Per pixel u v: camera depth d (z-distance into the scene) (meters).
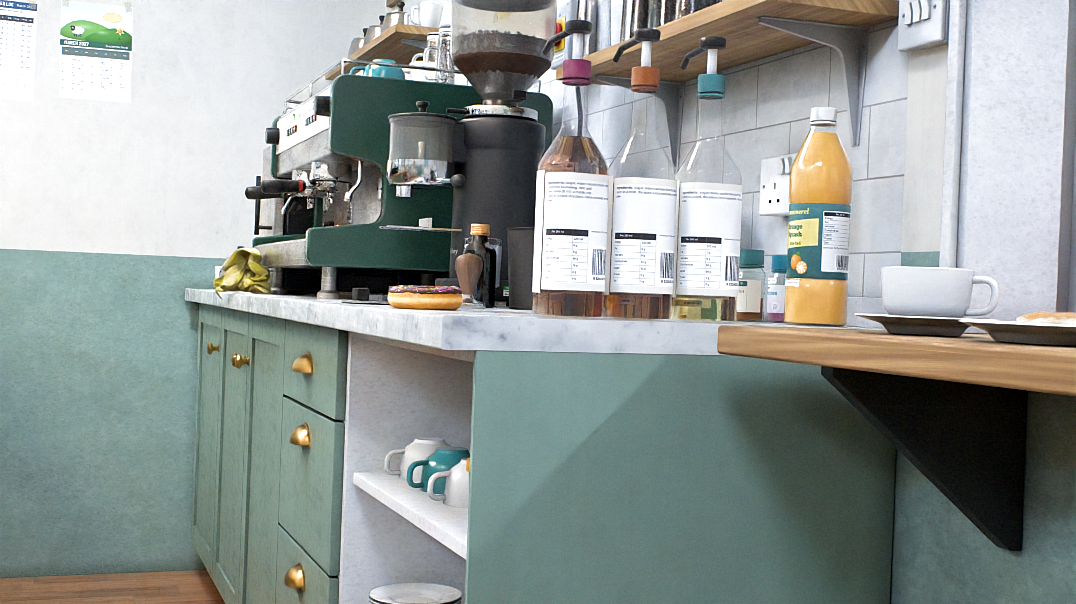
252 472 2.989
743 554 1.584
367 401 2.138
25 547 3.929
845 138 1.795
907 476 1.642
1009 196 1.571
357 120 2.561
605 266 1.545
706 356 1.560
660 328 1.537
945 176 1.564
